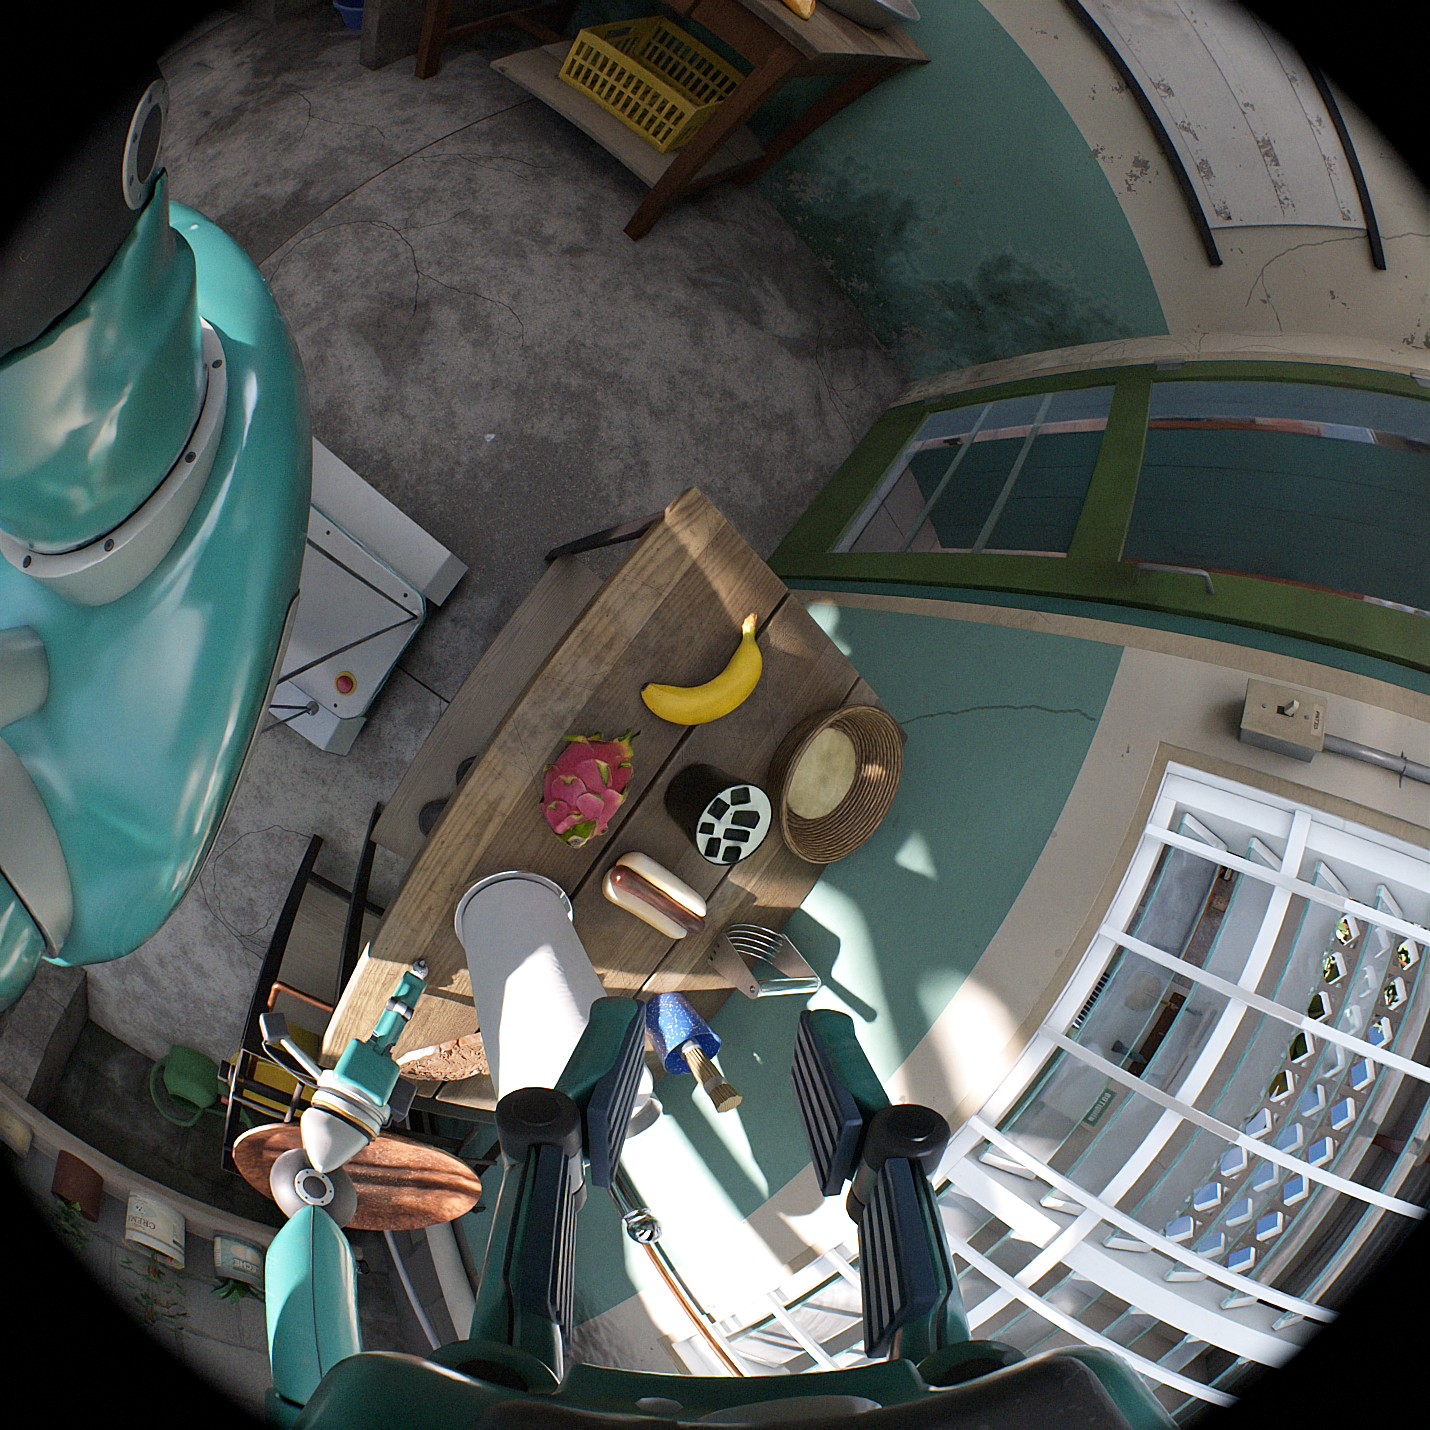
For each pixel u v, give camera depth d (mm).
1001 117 473
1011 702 642
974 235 877
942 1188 1479
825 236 1155
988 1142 1527
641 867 465
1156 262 578
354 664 741
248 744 197
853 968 574
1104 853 440
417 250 689
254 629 171
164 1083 482
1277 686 324
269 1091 385
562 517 1098
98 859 105
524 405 974
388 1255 586
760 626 536
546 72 473
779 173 974
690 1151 517
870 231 1055
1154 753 450
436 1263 453
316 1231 102
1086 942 403
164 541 114
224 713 165
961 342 1271
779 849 629
